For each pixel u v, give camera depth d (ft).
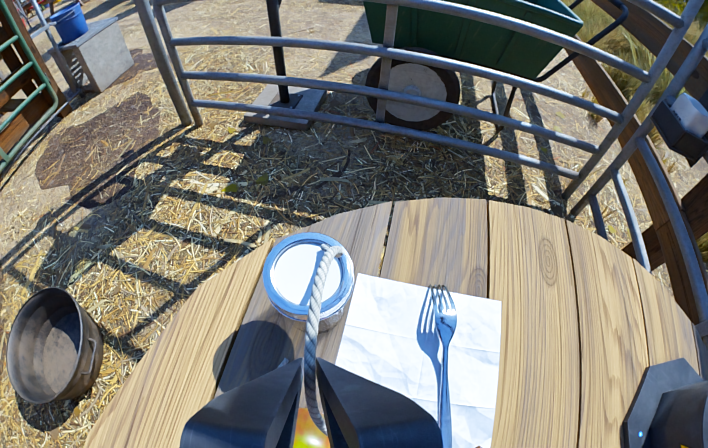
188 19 7.967
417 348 0.944
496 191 3.979
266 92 4.930
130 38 7.527
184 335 0.943
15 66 3.735
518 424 0.783
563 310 1.001
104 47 5.199
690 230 1.925
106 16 9.859
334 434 0.301
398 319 1.001
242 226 3.596
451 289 1.063
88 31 4.858
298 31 6.829
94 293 2.997
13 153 3.967
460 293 1.054
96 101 5.410
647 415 0.697
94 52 4.985
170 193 3.875
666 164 4.559
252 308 1.013
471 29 3.325
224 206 3.760
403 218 1.235
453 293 1.053
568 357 0.897
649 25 2.426
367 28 7.004
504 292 1.052
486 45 3.469
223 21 7.565
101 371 2.497
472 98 5.267
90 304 2.913
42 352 2.461
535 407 0.809
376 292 1.056
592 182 4.174
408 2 2.488
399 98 3.453
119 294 3.020
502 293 1.050
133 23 8.480
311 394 0.393
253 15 7.724
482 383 0.870
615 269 1.094
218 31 7.103
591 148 3.121
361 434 0.190
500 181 4.088
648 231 2.603
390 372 0.901
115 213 3.672
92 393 2.344
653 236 2.505
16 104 4.125
